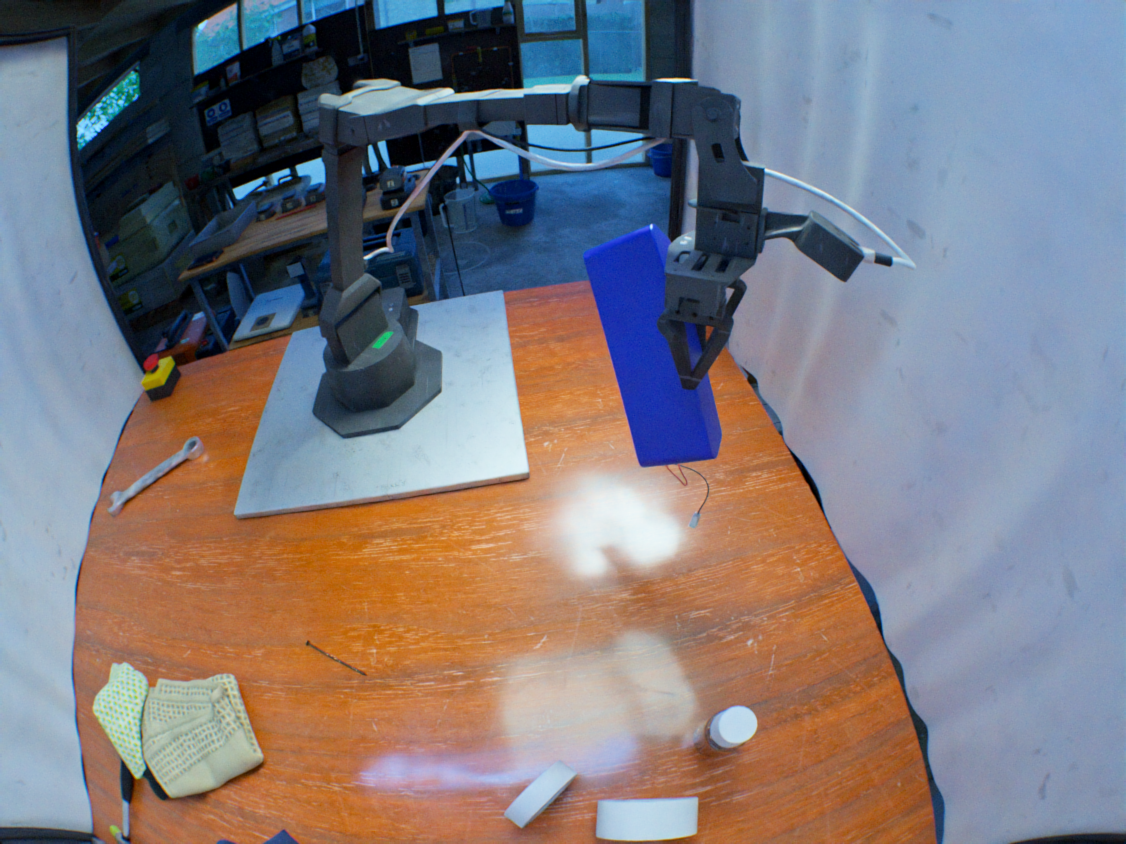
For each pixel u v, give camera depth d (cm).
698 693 40.5
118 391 68.3
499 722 39.3
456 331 79.0
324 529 54.7
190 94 230.1
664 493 57.1
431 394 67.4
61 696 21.7
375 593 48.9
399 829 30.5
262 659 42.1
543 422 65.9
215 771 28.9
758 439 62.1
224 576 49.1
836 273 29.7
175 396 74.6
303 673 41.6
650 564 50.8
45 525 37.0
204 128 255.3
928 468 35.3
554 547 52.8
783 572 48.7
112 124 196.8
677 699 40.3
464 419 65.0
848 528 48.4
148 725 27.8
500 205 295.3
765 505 55.0
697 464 59.8
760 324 64.9
